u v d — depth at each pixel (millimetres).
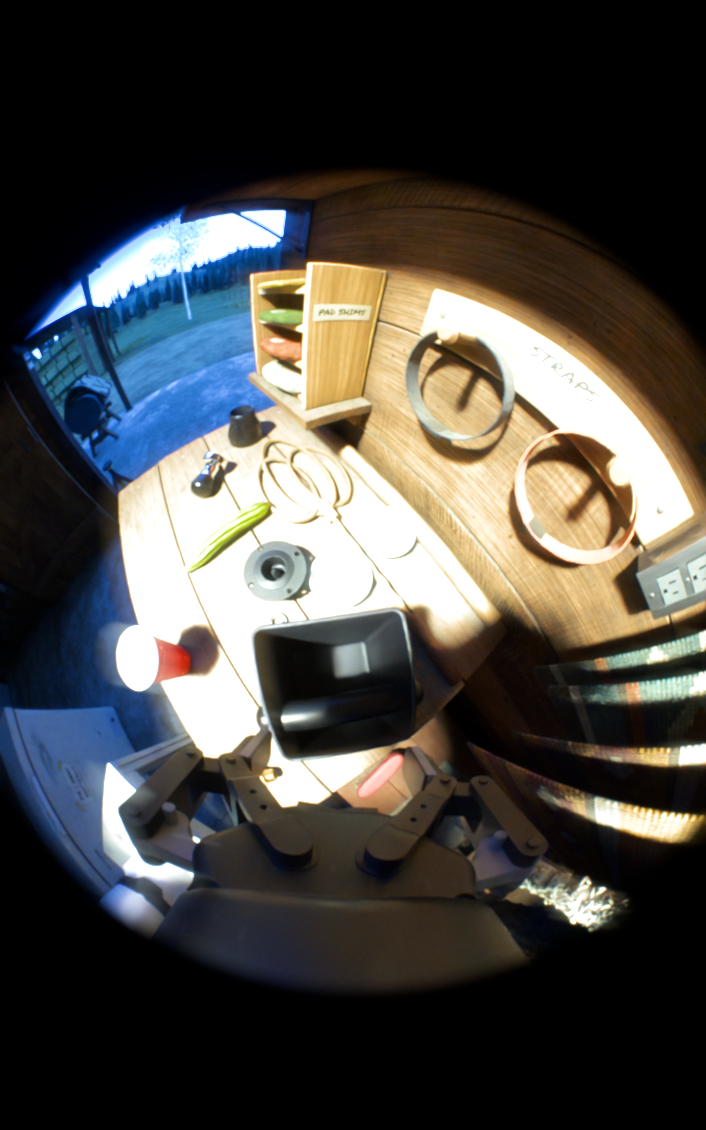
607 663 167
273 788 253
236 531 353
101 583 996
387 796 600
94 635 877
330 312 170
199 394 1780
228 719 280
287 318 182
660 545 104
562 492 197
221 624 325
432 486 375
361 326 211
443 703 338
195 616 321
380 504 443
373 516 408
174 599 322
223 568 354
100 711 623
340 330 206
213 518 380
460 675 335
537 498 231
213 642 314
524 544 285
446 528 407
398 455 393
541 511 235
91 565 1007
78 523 762
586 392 98
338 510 423
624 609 175
